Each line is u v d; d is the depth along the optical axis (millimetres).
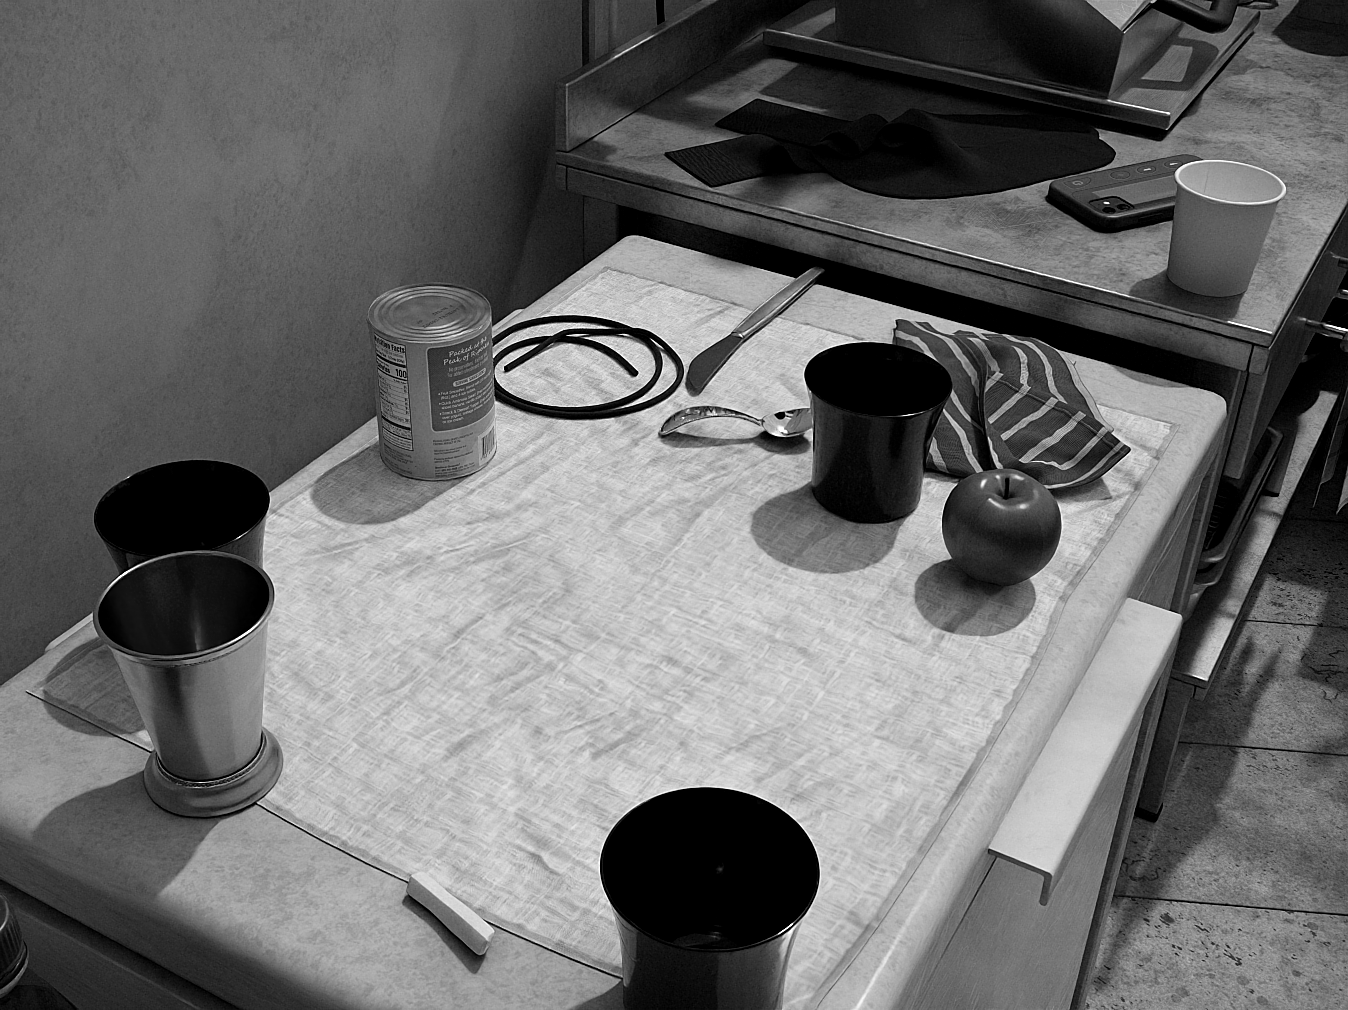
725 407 1138
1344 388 1862
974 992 968
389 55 1245
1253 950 1837
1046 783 873
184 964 780
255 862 787
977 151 1414
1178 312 1192
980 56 1512
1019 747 870
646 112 1473
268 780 822
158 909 770
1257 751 2103
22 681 888
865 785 839
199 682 759
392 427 1040
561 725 870
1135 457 1100
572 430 1108
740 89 1525
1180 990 1788
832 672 911
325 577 969
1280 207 1343
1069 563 1000
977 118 1477
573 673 904
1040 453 1094
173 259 1108
